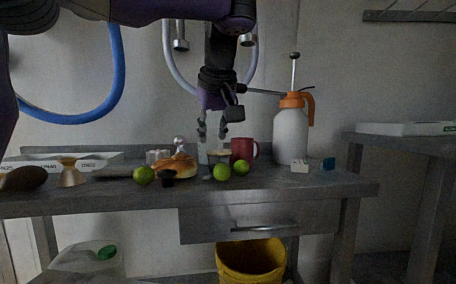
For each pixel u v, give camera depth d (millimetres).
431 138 601
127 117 805
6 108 130
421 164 1019
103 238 898
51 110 769
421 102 948
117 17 160
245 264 864
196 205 446
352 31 843
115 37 668
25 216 407
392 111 940
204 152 807
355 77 885
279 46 820
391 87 915
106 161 602
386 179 1013
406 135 650
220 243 767
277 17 796
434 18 857
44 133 783
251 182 500
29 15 131
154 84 792
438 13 836
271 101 862
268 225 473
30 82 743
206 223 491
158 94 802
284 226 473
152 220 908
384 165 995
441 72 929
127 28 743
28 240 860
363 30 848
